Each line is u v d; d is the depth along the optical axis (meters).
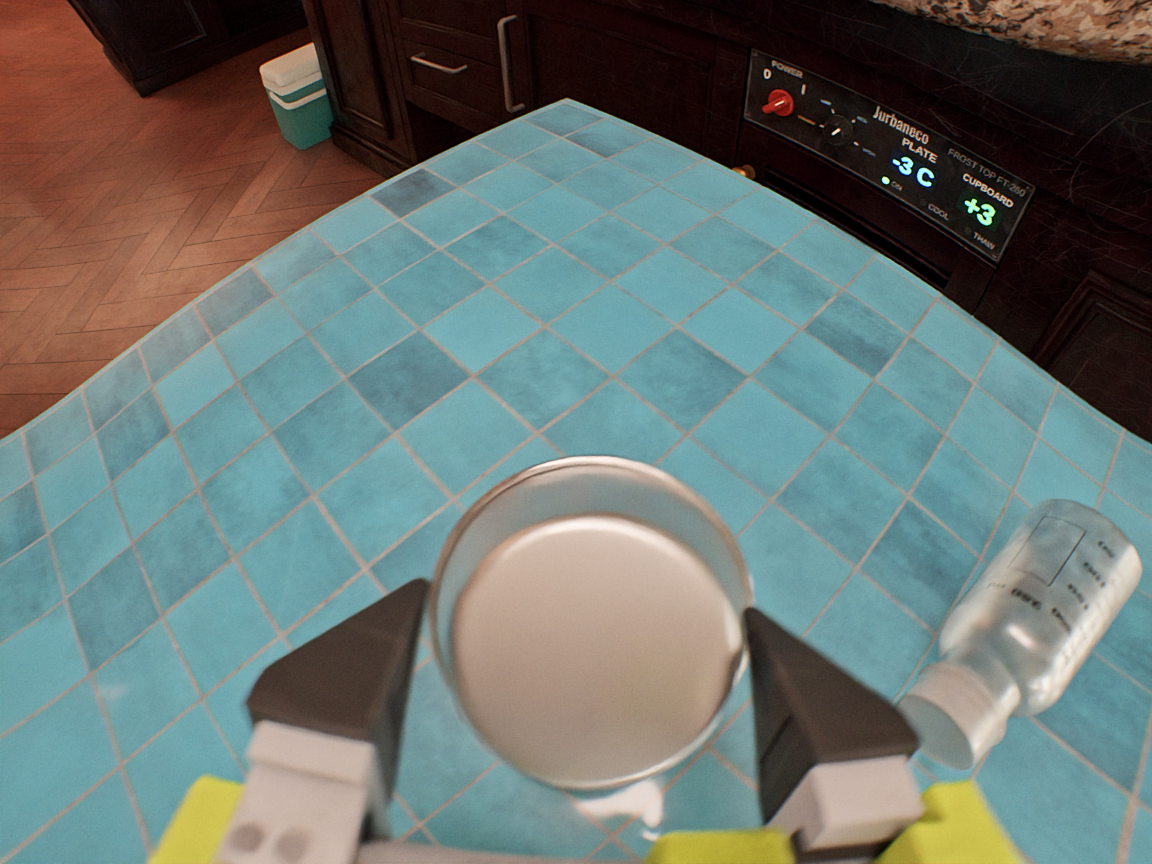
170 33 2.627
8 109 2.728
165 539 0.300
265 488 0.319
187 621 0.273
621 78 0.889
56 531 0.303
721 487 0.312
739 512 0.303
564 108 0.556
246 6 3.110
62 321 1.557
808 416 0.335
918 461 0.315
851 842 0.095
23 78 3.039
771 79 0.684
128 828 0.213
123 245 1.776
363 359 0.371
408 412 0.346
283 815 0.085
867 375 0.351
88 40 3.526
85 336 1.502
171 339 0.395
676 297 0.392
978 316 0.651
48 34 3.621
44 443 0.344
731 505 0.305
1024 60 0.424
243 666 0.260
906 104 0.549
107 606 0.275
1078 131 0.424
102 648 0.261
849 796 0.095
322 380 0.362
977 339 0.368
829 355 0.361
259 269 0.432
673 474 0.317
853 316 0.380
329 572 0.290
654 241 0.426
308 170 1.906
